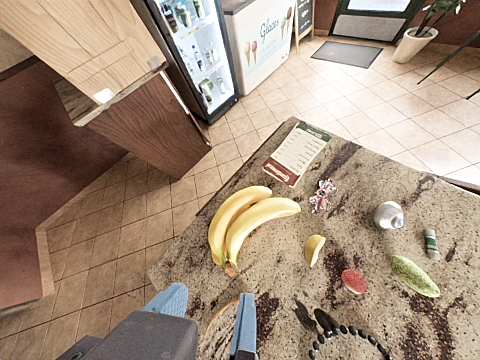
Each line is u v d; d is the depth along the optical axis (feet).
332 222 0.999
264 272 0.941
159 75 2.789
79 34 1.889
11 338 3.717
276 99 5.978
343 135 4.620
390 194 1.011
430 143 3.997
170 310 0.315
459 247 0.824
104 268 4.097
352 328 0.739
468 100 4.379
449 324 0.707
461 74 4.845
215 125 5.945
